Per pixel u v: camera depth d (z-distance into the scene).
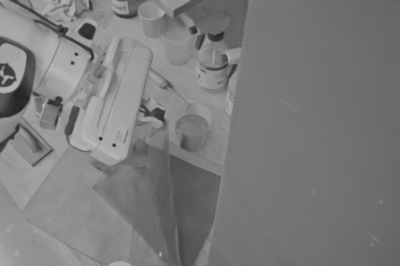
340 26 0.120
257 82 0.167
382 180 0.143
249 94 0.176
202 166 1.020
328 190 0.172
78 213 0.952
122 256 0.906
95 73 0.699
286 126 0.169
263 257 0.271
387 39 0.109
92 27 0.669
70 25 1.246
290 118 0.164
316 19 0.125
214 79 1.082
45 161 1.021
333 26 0.122
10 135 0.596
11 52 0.551
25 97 0.551
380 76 0.119
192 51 1.202
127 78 0.691
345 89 0.133
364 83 0.125
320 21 0.124
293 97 0.156
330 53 0.129
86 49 0.636
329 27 0.123
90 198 0.971
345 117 0.140
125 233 0.931
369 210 0.158
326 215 0.184
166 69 1.168
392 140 0.129
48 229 0.931
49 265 1.778
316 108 0.149
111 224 0.935
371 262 0.177
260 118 0.181
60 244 0.920
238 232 0.279
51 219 0.943
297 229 0.213
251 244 0.274
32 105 1.102
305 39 0.134
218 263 0.359
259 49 0.154
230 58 0.904
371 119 0.131
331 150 0.156
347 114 0.138
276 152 0.186
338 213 0.176
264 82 0.164
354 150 0.146
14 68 0.544
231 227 0.283
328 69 0.133
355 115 0.136
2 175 0.999
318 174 0.171
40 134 1.058
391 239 0.157
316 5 0.122
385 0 0.103
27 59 0.560
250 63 0.164
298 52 0.140
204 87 1.116
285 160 0.184
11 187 0.984
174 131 1.072
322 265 0.214
